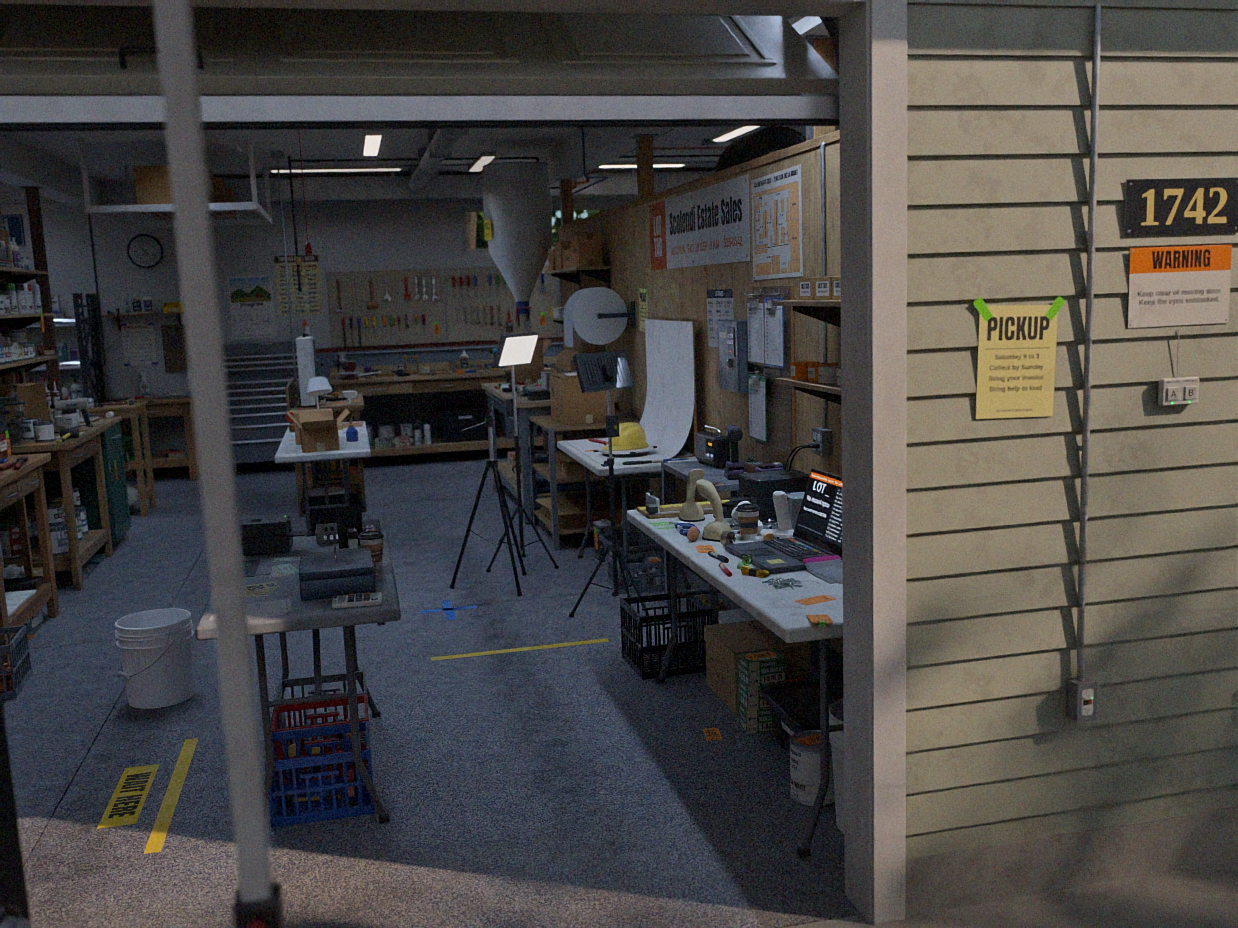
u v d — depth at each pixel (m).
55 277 10.999
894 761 2.916
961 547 2.891
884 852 2.949
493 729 4.414
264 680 3.509
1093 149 2.789
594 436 9.202
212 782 4.024
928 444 2.832
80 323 10.530
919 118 2.700
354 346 11.734
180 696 4.846
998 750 3.006
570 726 4.414
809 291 4.274
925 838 2.996
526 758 4.126
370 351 11.778
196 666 5.329
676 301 6.650
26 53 2.509
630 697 4.703
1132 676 3.062
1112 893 3.080
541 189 9.378
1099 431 2.939
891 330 2.741
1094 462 2.940
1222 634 3.119
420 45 2.741
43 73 2.438
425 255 11.765
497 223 9.364
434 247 11.774
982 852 3.032
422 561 7.275
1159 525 3.019
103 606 6.474
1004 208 2.786
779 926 2.984
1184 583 3.058
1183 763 3.151
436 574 6.919
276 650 5.527
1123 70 2.803
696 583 6.472
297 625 3.389
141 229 11.111
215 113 2.494
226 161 9.873
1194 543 3.046
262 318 11.487
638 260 7.431
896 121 2.667
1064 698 3.031
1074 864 3.106
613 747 4.195
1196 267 2.921
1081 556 2.951
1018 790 3.038
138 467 9.138
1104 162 2.829
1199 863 3.204
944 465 2.845
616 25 2.968
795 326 4.917
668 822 3.589
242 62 2.578
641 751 4.149
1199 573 3.067
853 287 2.796
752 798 3.734
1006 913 3.004
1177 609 3.070
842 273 2.851
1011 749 3.015
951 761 2.977
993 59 2.724
